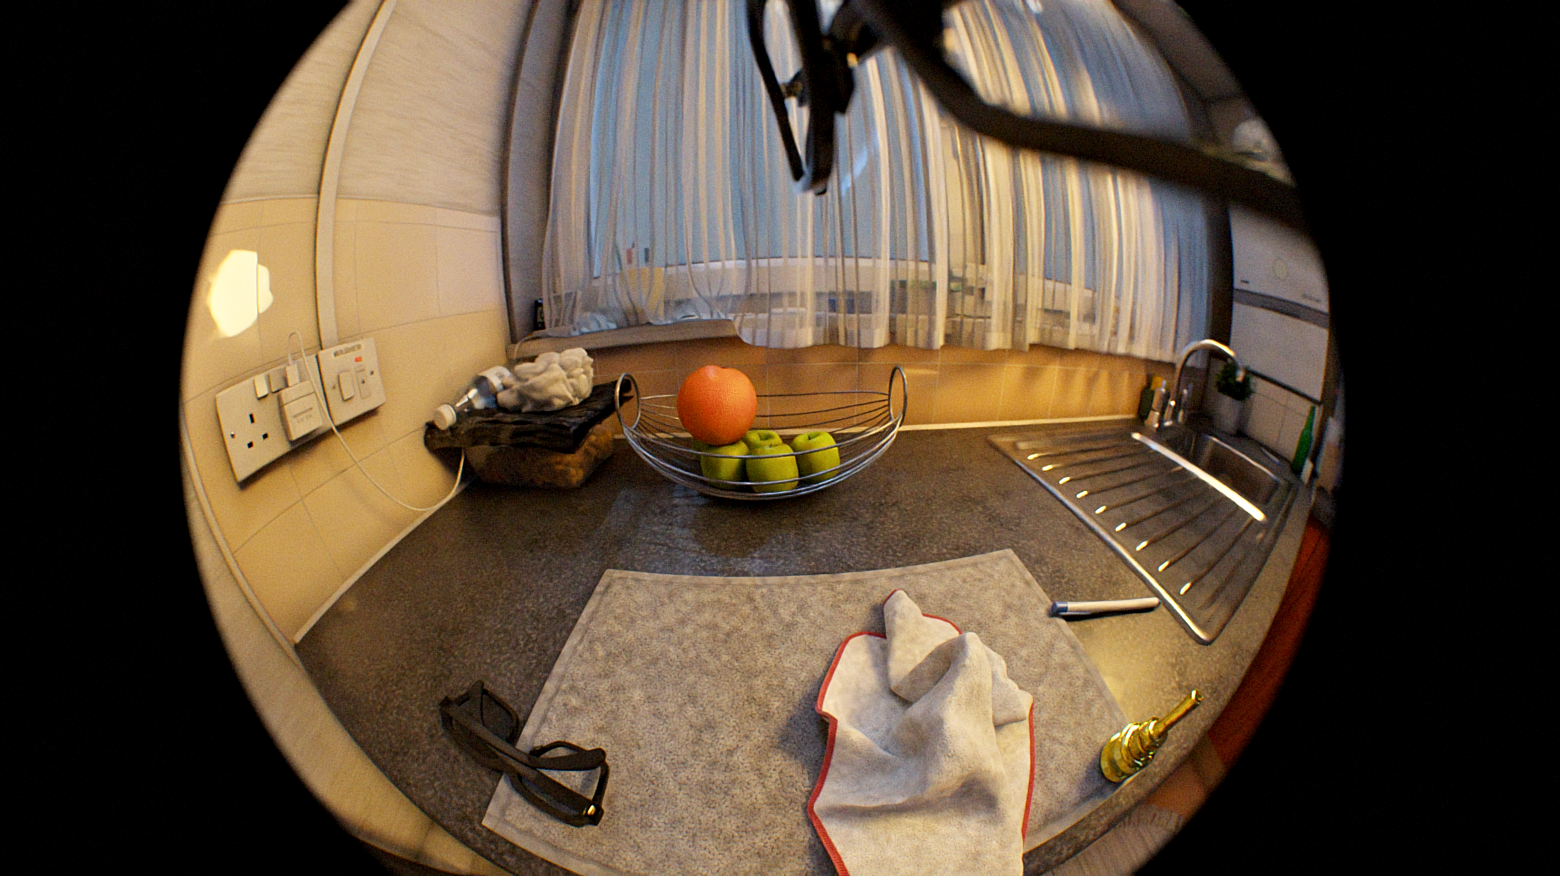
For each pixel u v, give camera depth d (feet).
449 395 1.247
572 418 1.178
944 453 1.520
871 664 0.571
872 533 1.025
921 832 0.208
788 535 1.051
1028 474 1.228
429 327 1.079
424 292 1.012
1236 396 0.940
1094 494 1.022
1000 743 0.324
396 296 0.846
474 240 1.285
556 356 1.310
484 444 1.077
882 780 0.317
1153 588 0.465
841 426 1.863
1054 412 1.777
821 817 0.279
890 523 1.064
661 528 1.102
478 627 0.601
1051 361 1.660
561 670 0.541
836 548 0.974
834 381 1.776
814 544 1.001
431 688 0.374
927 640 0.562
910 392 1.780
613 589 0.807
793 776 0.364
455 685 0.415
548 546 0.974
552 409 1.293
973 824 0.186
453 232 1.115
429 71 0.483
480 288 1.409
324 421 0.484
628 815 0.270
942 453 1.522
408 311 0.933
